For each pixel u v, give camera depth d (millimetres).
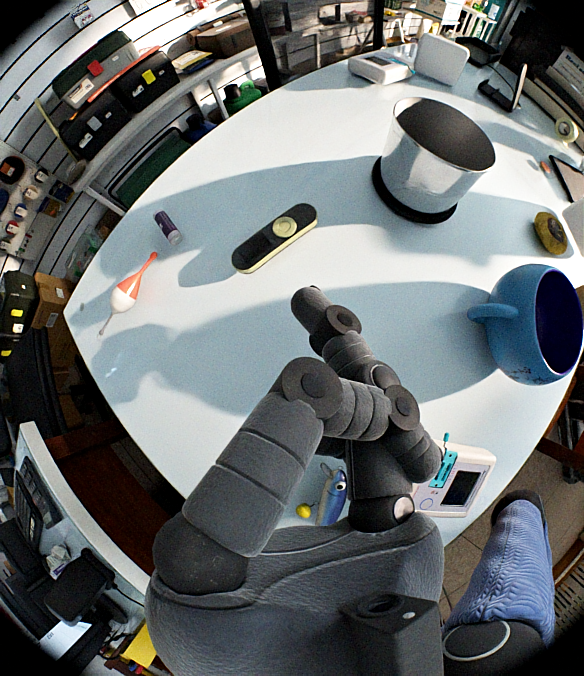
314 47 280
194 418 195
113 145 557
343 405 74
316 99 208
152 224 214
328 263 193
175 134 948
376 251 189
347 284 190
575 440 644
